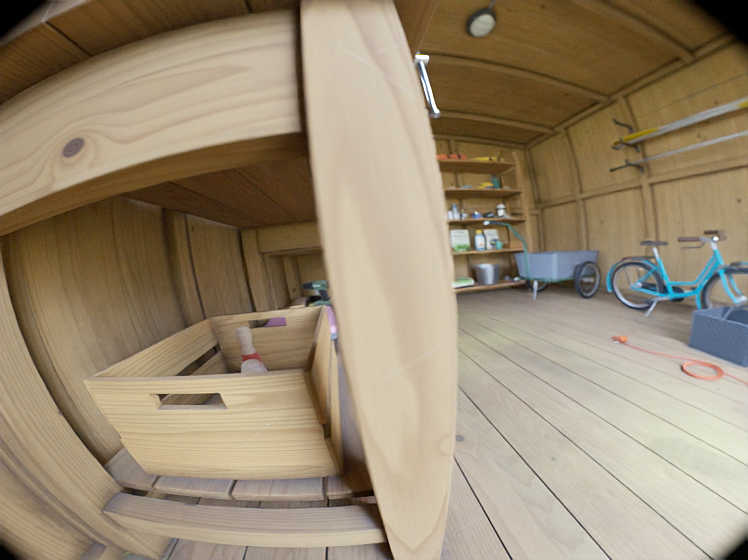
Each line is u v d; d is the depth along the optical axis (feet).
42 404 0.585
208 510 0.731
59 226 1.008
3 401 0.431
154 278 1.969
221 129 0.406
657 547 0.450
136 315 1.679
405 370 0.494
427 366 0.498
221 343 2.092
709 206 3.012
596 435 1.481
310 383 0.851
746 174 2.060
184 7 0.261
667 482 0.805
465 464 1.531
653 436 1.234
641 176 4.327
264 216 3.193
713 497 0.538
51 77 0.286
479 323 5.159
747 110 1.489
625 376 2.182
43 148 0.341
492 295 8.055
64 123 0.337
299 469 0.923
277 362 2.189
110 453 1.026
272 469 0.908
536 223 8.915
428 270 0.461
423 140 0.415
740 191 2.288
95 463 0.698
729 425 0.950
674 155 3.355
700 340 2.142
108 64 0.315
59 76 0.292
